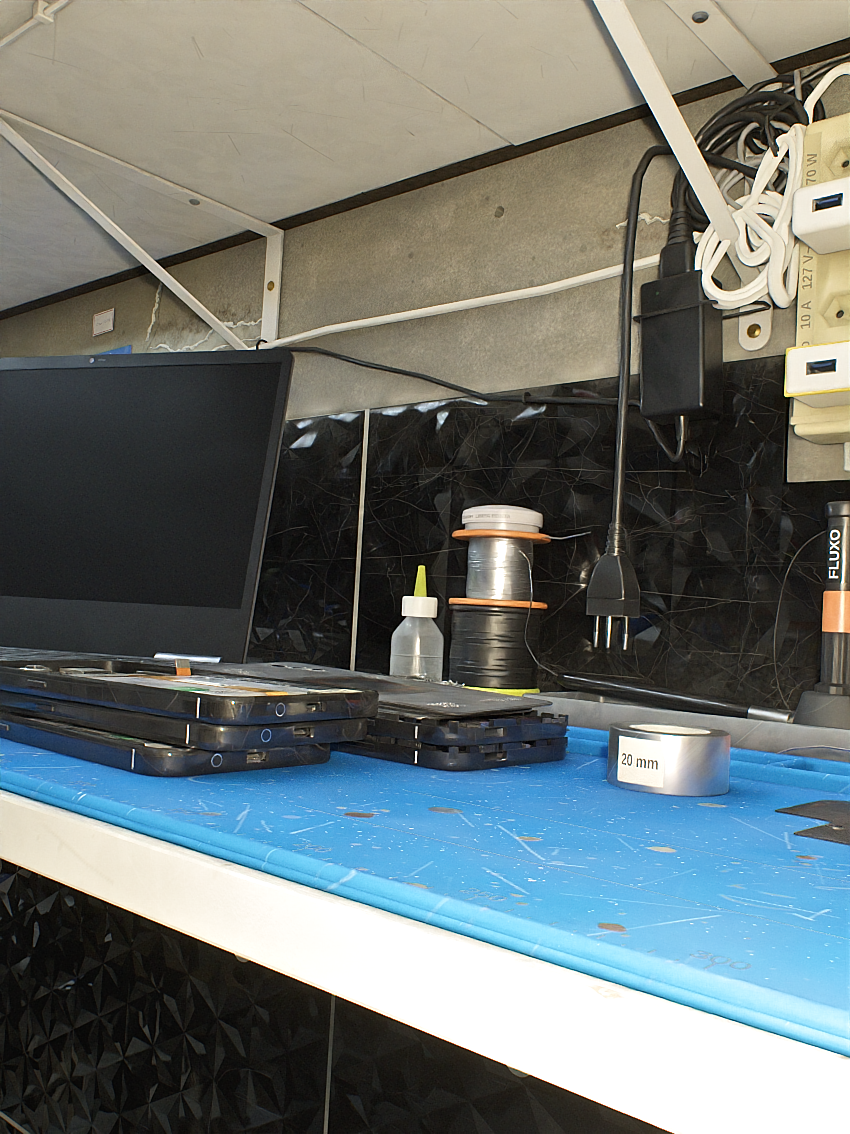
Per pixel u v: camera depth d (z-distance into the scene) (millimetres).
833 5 540
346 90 661
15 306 1197
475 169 766
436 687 458
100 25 602
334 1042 791
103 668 468
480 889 206
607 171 692
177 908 234
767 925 192
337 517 830
